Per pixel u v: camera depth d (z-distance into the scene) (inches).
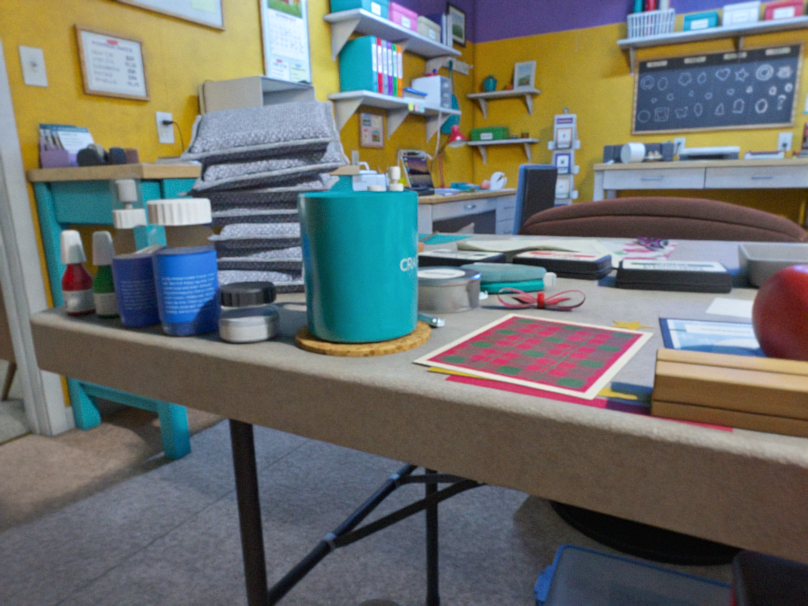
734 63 154.38
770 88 151.72
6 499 61.80
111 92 79.59
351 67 123.44
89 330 17.67
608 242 35.28
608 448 10.31
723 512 9.58
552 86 178.85
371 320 14.24
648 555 49.65
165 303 16.01
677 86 162.03
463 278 18.24
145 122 85.37
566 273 23.72
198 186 19.76
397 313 14.53
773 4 140.98
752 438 9.36
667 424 9.94
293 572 28.20
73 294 18.88
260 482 64.02
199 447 72.78
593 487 10.61
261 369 14.26
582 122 176.82
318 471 66.11
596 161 177.28
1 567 50.81
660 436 9.83
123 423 80.59
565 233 47.10
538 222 49.01
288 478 64.73
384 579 48.13
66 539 54.59
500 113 188.64
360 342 14.39
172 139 89.60
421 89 152.34
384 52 124.29
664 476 9.93
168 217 15.41
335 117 126.14
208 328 16.43
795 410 9.26
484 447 11.58
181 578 48.84
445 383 12.16
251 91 86.71
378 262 13.93
